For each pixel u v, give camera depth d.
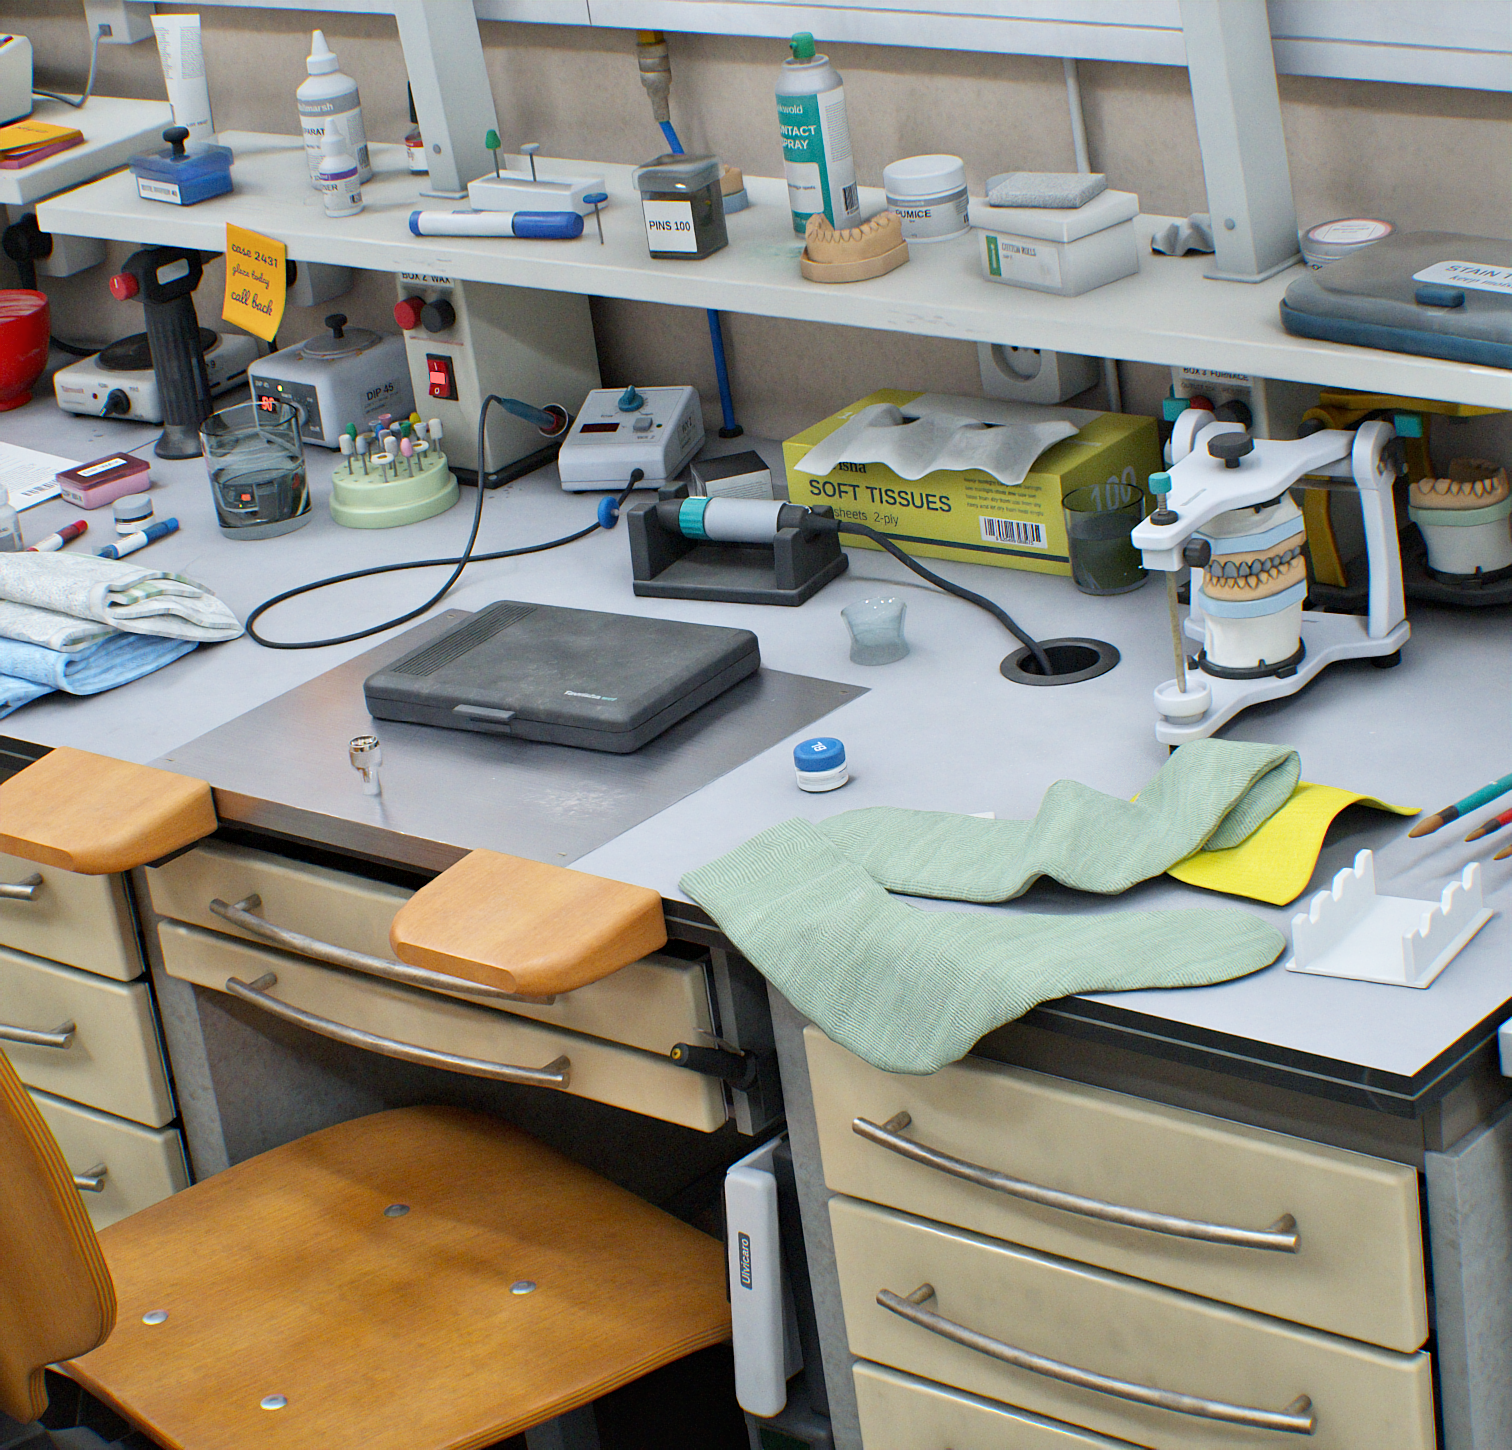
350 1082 2.934
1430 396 2.435
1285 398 2.624
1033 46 2.748
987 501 2.789
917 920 2.288
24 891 2.817
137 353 3.396
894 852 2.375
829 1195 2.460
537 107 3.158
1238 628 2.503
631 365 3.194
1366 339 2.465
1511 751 2.417
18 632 2.829
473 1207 2.728
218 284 3.480
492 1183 2.762
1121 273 2.660
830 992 2.299
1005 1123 2.309
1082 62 2.803
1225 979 2.194
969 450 2.777
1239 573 2.487
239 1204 2.764
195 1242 2.725
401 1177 2.774
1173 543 2.405
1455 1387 2.188
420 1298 2.623
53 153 3.291
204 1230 2.738
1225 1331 2.256
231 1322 2.626
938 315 2.665
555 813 2.524
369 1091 2.949
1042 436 2.798
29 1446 2.470
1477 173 2.628
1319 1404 2.229
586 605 2.845
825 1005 2.301
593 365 3.167
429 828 2.529
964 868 2.353
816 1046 2.388
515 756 2.615
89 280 3.592
